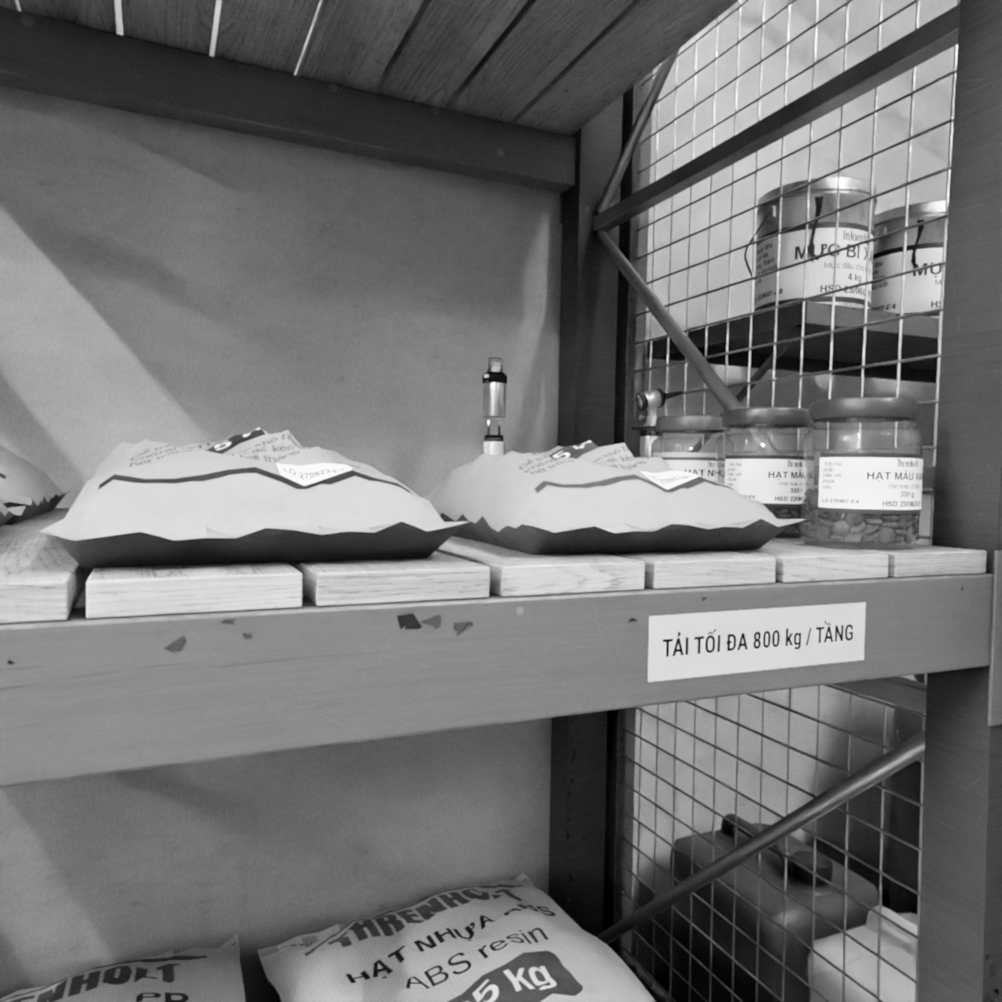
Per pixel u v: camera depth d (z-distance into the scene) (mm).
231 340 1194
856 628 611
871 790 1791
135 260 1137
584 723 1379
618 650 525
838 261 1136
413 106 1220
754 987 1249
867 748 1781
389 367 1294
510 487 600
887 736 1804
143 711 408
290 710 439
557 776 1400
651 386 1504
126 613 405
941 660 652
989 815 684
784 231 1074
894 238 1257
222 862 1225
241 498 473
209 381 1184
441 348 1329
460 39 1047
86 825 1146
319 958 1034
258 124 1132
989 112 682
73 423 1115
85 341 1116
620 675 526
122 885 1169
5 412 1082
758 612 571
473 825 1395
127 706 405
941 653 651
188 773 1198
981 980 690
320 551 493
